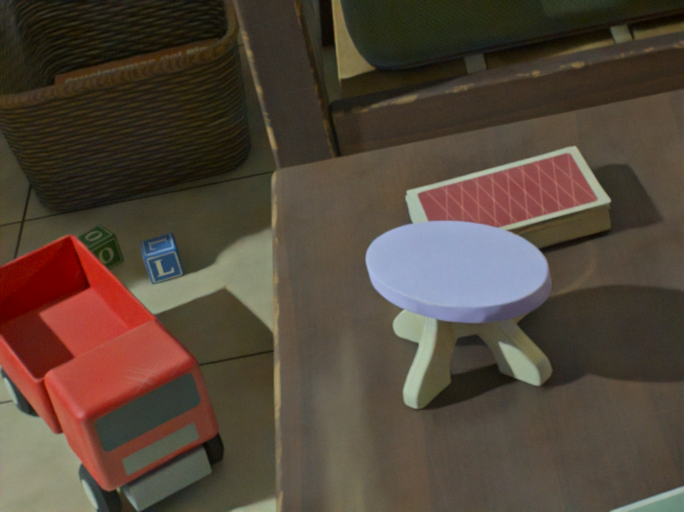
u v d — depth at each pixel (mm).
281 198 976
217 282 1693
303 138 1341
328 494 756
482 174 920
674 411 756
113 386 1349
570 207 876
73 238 1587
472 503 733
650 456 735
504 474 744
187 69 1766
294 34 1291
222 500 1417
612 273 852
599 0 1327
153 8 2091
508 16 1331
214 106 1803
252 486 1424
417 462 762
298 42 1295
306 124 1334
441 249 799
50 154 1809
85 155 1816
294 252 926
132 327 1533
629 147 947
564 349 809
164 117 1799
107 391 1345
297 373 835
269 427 1485
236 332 1614
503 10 1328
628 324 815
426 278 781
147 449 1369
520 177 910
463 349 824
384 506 743
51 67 2099
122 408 1340
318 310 876
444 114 1341
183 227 1794
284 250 930
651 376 779
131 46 2109
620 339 806
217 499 1419
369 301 874
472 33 1339
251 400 1522
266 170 1858
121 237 1802
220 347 1599
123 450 1357
